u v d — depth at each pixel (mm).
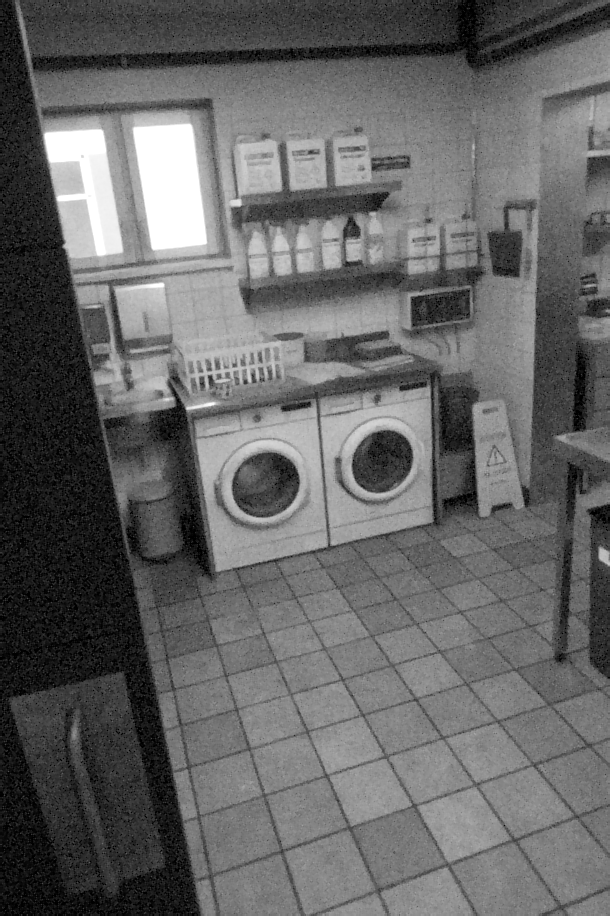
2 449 644
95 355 3447
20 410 637
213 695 2572
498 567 3246
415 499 3619
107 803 804
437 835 1937
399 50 3349
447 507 3898
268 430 3245
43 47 2978
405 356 3514
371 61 3402
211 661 2766
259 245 3347
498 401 3711
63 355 632
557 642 2541
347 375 3295
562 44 2920
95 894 845
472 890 1778
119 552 709
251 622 2999
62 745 763
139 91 3141
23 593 695
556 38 2948
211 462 3210
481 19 3425
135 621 739
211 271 3488
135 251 3493
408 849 1903
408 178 3643
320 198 3270
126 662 752
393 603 3041
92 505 685
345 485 3437
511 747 2212
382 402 3375
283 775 2187
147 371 3550
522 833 1919
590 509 2379
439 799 2049
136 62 3034
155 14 3064
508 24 3234
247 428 3206
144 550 3586
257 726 2401
